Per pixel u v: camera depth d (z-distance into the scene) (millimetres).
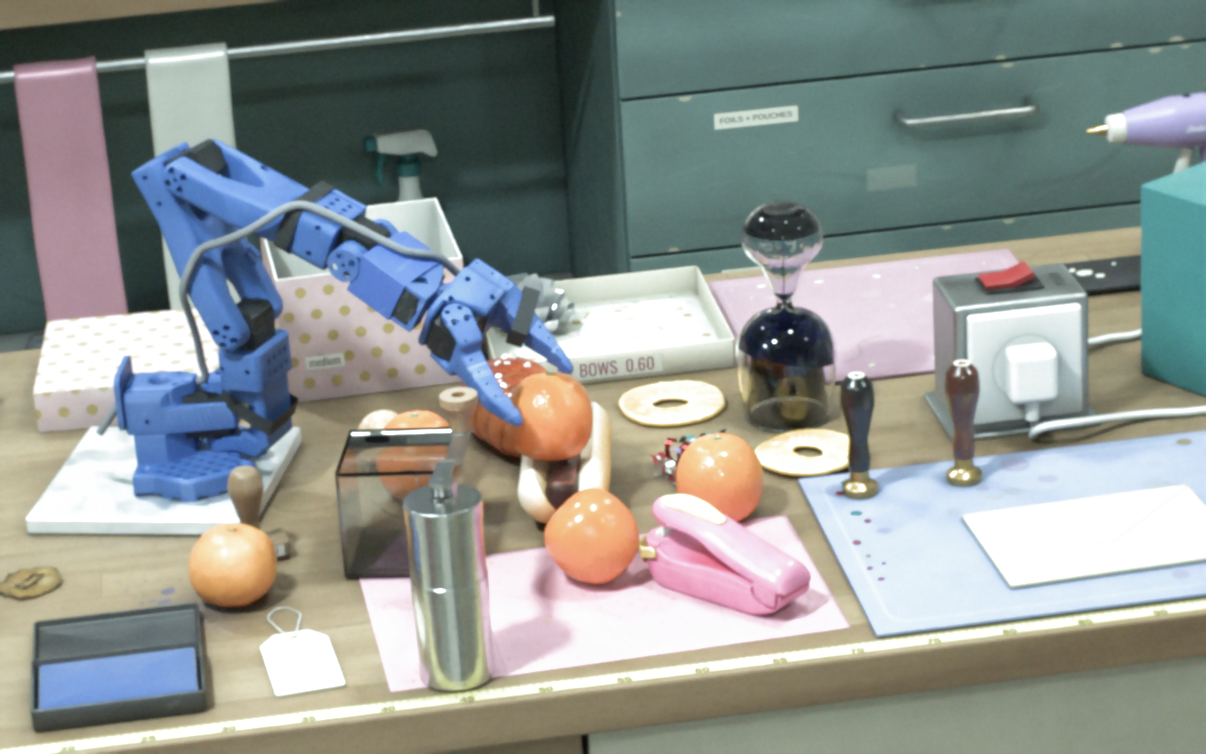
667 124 3890
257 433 2363
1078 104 3957
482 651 2092
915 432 2426
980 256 2741
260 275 2361
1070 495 2300
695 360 2553
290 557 2294
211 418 2374
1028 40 3918
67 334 2620
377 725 2074
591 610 2189
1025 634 2120
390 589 2237
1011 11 3902
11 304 4445
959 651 2116
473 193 4484
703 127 3898
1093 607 2142
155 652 2140
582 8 4100
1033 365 2363
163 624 2202
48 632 2202
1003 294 2395
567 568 2205
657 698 2096
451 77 4420
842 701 2117
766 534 2280
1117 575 2181
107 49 4337
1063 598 2155
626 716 2097
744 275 2743
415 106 4428
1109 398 2461
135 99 4367
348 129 4425
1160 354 2476
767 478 2367
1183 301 2441
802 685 2108
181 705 2085
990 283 2399
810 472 2355
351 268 2259
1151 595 2151
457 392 2168
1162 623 2130
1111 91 3957
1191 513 2254
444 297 2253
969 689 2169
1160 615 2132
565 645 2145
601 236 4168
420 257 2274
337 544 2308
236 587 2201
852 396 2288
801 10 3863
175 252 2317
